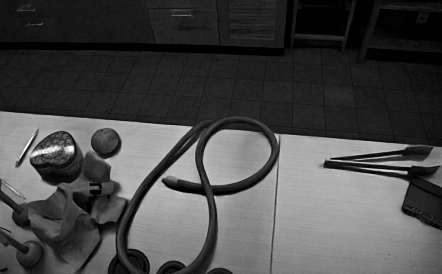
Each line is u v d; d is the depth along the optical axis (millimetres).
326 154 739
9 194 740
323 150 747
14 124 887
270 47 2278
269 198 683
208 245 604
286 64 2301
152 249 633
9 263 633
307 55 2346
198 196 700
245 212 667
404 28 2222
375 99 2024
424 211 619
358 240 609
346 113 1971
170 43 2400
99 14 2293
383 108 1972
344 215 643
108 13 2274
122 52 2559
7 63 2630
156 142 803
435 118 1889
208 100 2137
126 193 718
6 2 2327
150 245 639
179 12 2178
